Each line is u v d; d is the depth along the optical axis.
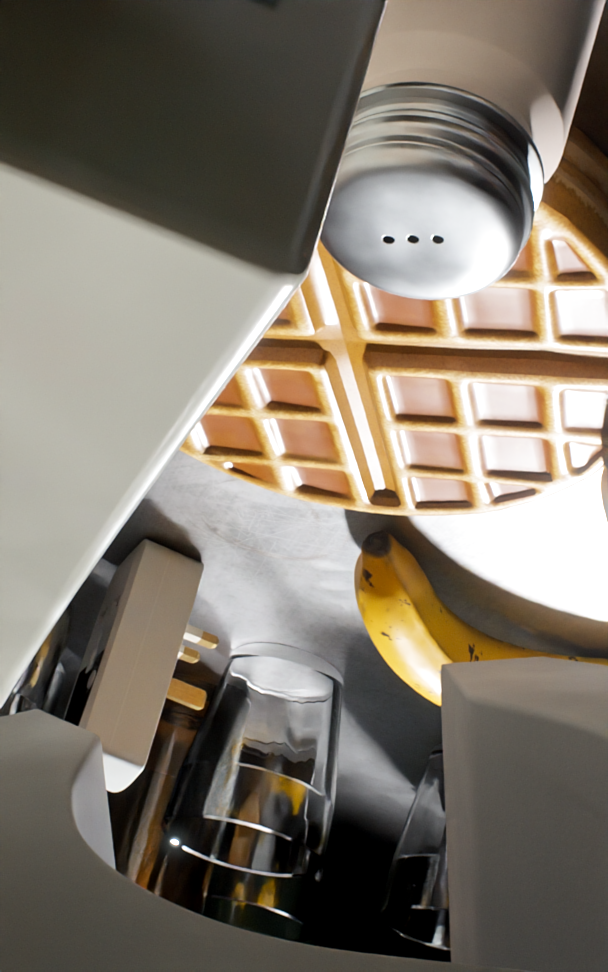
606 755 0.107
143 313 0.096
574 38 0.250
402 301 0.373
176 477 0.552
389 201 0.233
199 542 0.594
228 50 0.095
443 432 0.419
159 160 0.088
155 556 0.595
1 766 0.116
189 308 0.094
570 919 0.116
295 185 0.091
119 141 0.088
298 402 0.424
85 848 0.091
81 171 0.086
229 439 0.451
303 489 0.465
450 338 0.378
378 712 0.706
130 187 0.087
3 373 0.106
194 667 0.711
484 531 0.533
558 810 0.115
